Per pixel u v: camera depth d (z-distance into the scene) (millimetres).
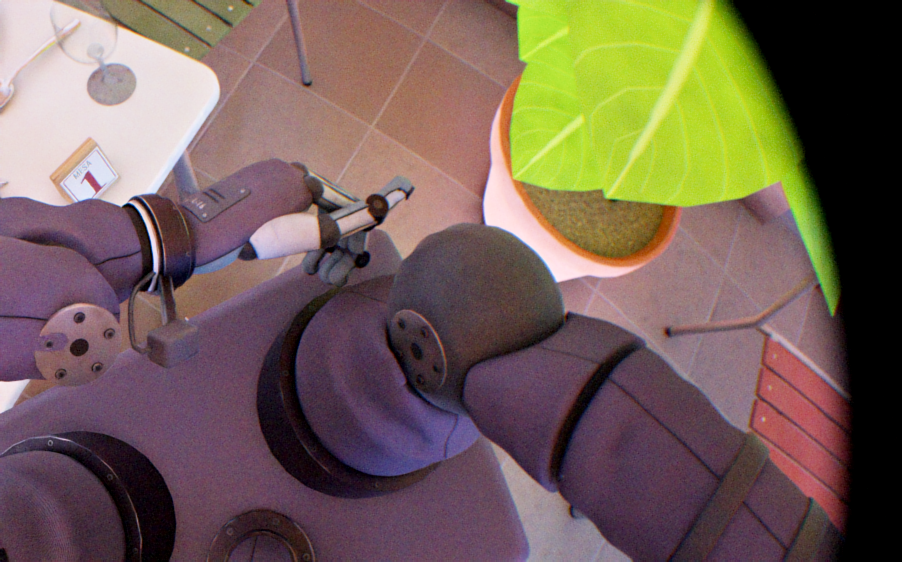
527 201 1016
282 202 429
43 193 926
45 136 930
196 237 441
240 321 591
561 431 289
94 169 850
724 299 1151
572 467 281
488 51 1380
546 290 324
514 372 309
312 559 554
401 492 540
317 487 554
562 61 604
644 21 313
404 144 1454
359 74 1491
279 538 552
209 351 598
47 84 934
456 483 526
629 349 271
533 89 637
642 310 1244
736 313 1136
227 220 435
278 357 533
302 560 557
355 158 1492
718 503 208
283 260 1538
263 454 579
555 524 1304
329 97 1514
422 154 1439
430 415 403
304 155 1530
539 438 297
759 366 1106
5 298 343
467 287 334
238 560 419
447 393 364
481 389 331
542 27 705
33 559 482
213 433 593
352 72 1497
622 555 1238
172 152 876
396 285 382
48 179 925
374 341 412
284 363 527
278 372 528
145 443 610
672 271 1212
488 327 328
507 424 317
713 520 209
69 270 362
